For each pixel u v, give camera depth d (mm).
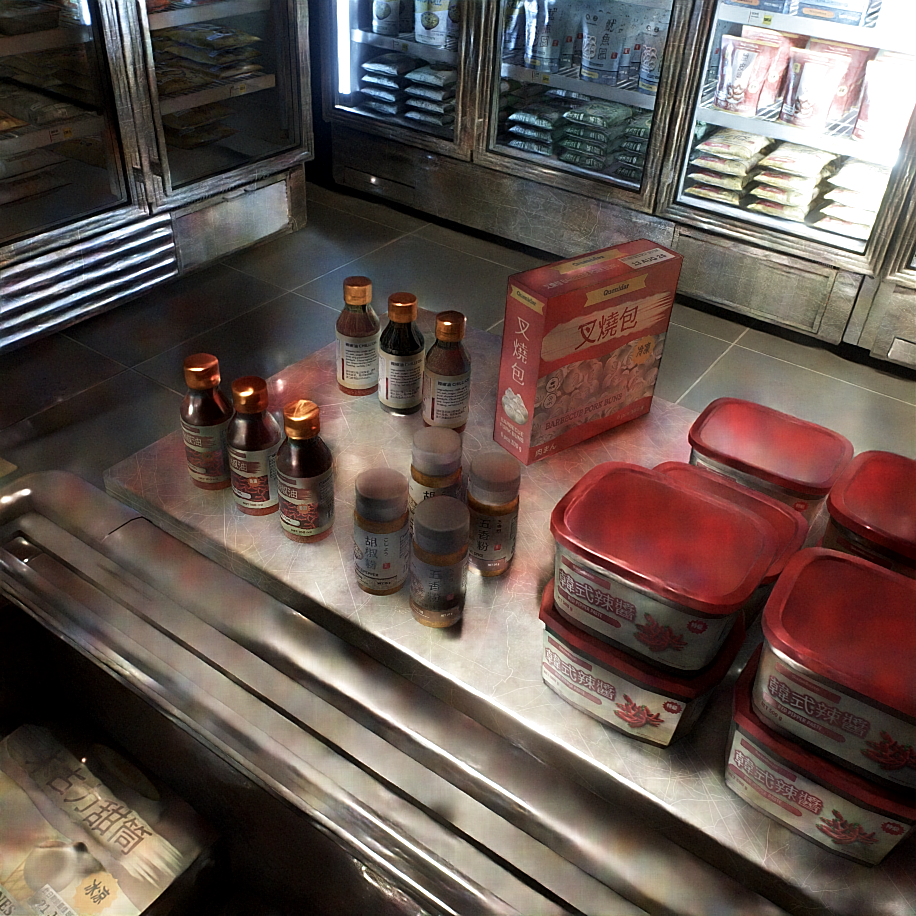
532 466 849
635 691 575
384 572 686
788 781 535
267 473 745
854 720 486
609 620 561
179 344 2522
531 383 800
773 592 515
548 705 627
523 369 802
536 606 703
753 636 690
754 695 534
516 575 730
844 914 521
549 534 772
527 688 638
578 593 566
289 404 696
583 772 600
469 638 673
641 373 888
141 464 819
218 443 766
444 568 640
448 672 646
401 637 670
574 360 809
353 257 3044
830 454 766
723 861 560
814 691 491
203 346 2517
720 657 572
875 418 2409
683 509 575
